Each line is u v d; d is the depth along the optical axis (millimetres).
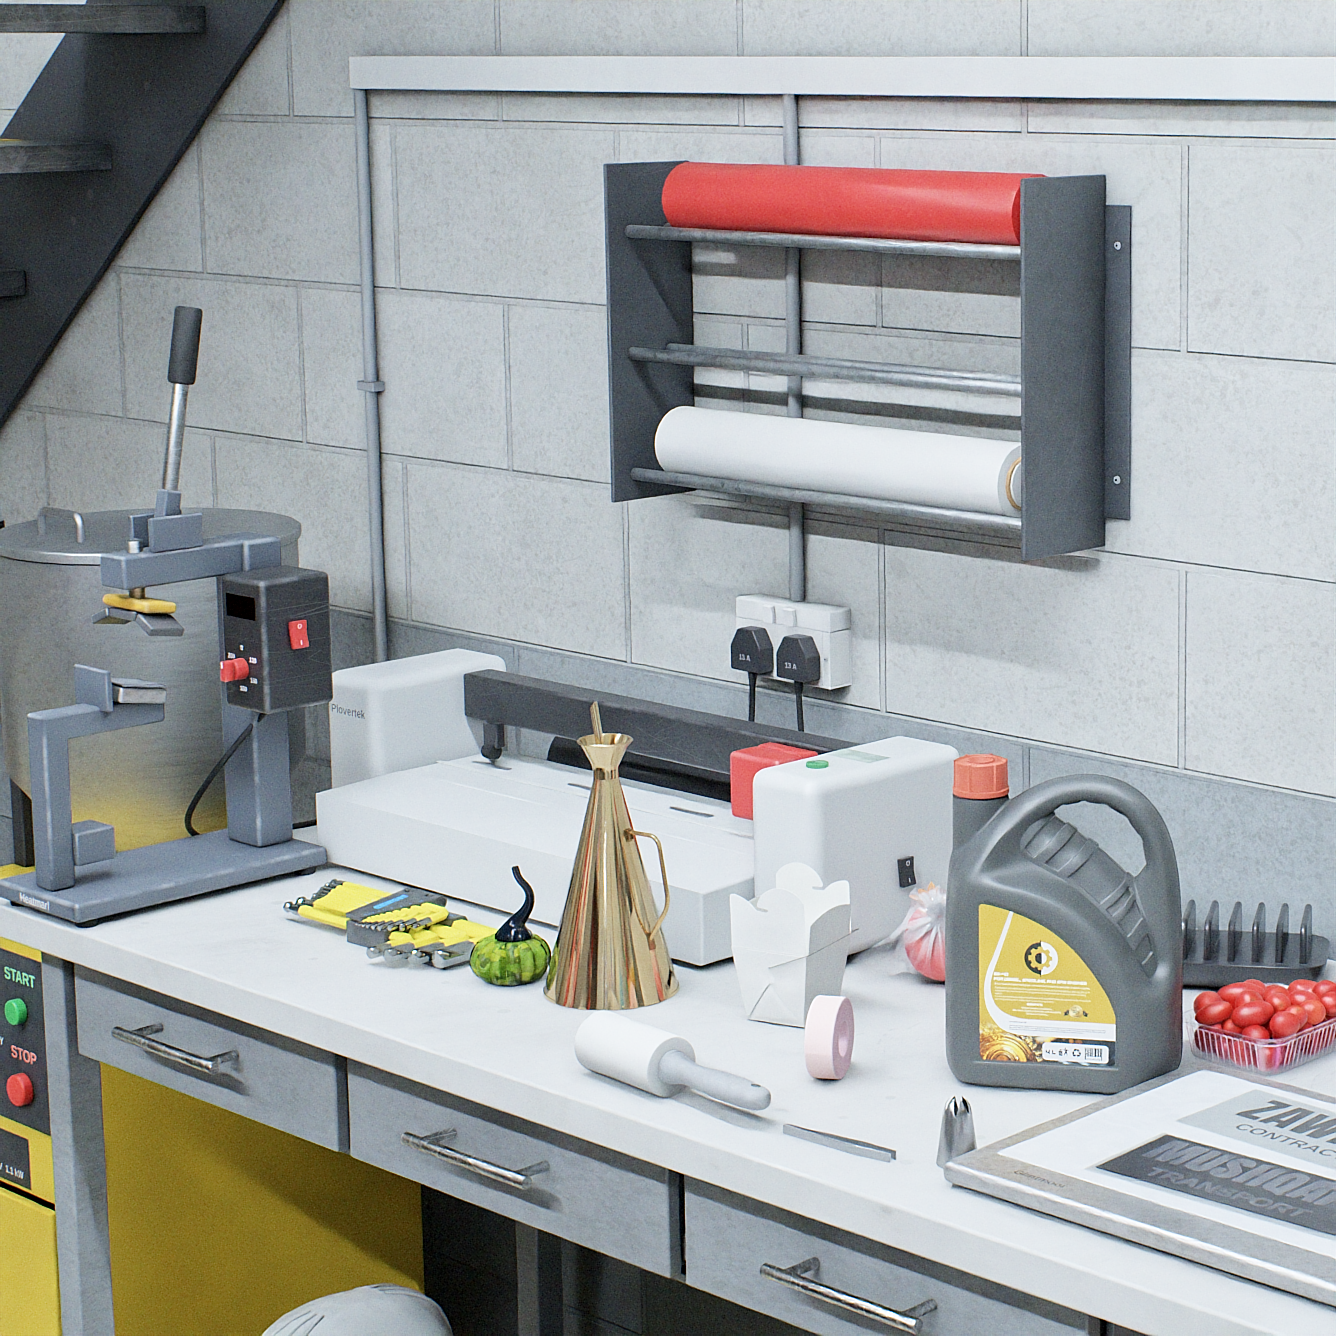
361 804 3226
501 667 3453
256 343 4004
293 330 3948
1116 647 3100
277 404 3990
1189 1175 2315
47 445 4365
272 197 3942
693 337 3455
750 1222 2519
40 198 4270
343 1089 2893
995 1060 2568
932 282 3204
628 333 3379
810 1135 2455
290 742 3562
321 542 3964
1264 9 2884
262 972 2909
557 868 3023
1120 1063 2546
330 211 3866
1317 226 2874
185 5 3940
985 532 3198
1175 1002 2575
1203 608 3020
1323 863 2961
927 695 3282
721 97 3378
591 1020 2611
